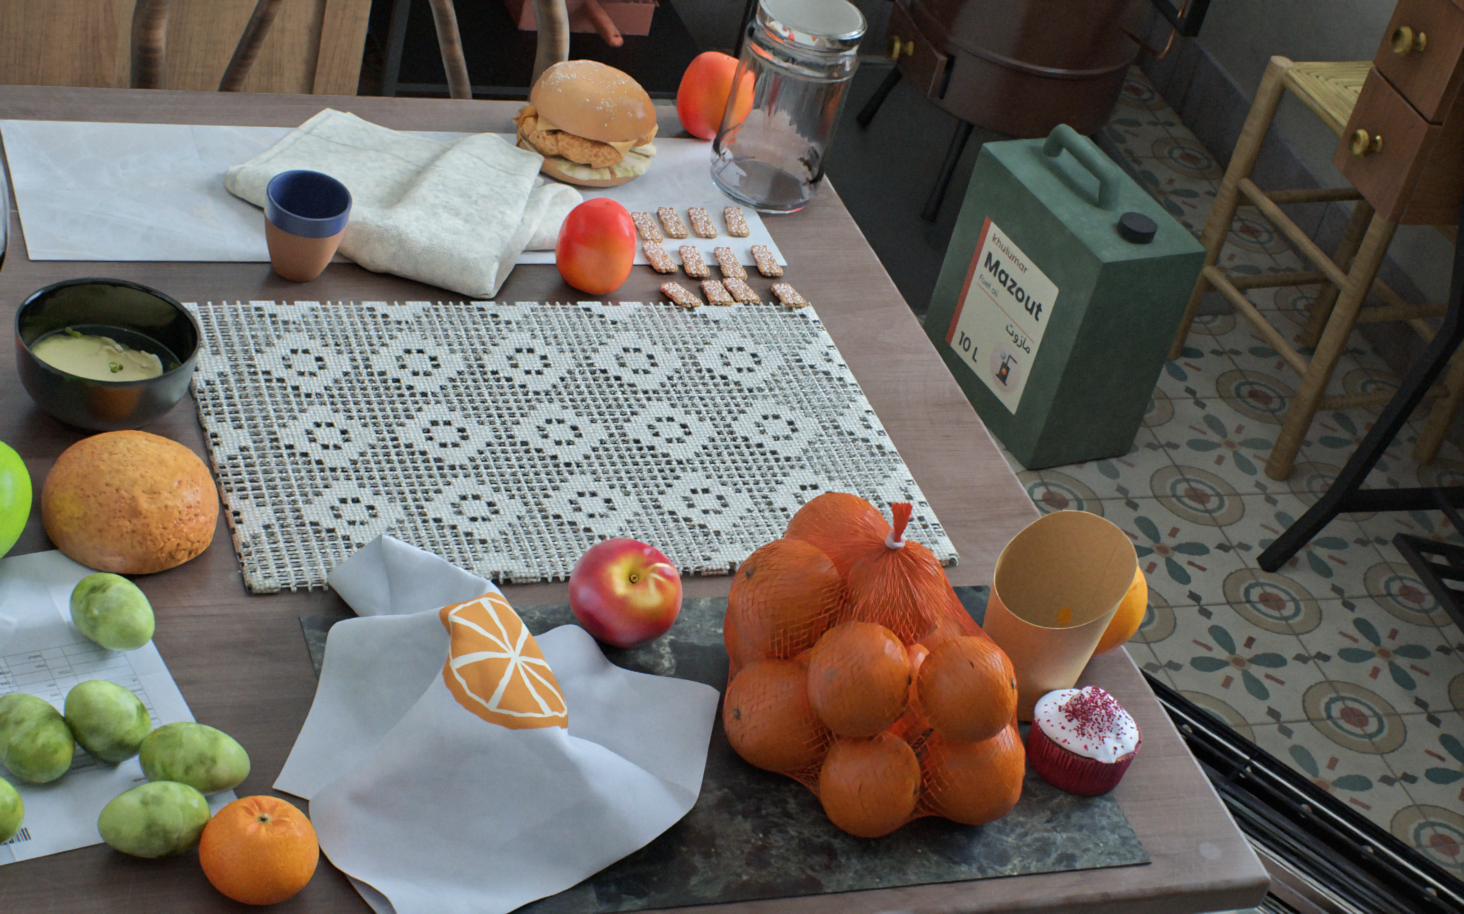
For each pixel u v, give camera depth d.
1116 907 1.562
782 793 1.558
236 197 1.939
